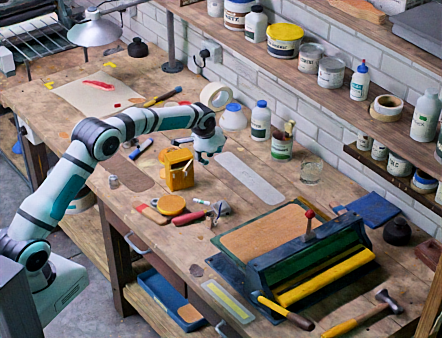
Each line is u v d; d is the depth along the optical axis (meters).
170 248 2.371
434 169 2.005
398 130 2.141
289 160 2.709
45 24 3.405
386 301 2.165
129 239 2.654
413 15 1.900
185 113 2.134
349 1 2.033
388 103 2.221
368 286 2.244
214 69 3.085
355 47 2.341
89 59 3.445
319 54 2.327
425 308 1.838
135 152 2.714
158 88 3.078
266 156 2.731
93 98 3.022
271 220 2.352
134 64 3.225
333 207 2.495
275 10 2.585
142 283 3.014
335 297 2.212
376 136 2.127
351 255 2.230
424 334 1.887
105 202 2.588
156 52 3.303
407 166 2.291
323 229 2.210
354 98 2.253
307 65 2.354
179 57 3.273
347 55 2.389
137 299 3.023
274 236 2.297
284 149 2.661
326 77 2.284
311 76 2.362
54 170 1.886
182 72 3.173
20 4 3.553
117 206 2.523
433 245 2.316
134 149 2.764
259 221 2.348
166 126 2.088
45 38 3.568
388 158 2.390
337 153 2.662
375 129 2.145
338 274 2.180
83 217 3.372
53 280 1.955
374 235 2.414
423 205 2.244
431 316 1.832
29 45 3.252
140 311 3.012
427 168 2.012
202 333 2.867
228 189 2.591
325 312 2.167
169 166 2.507
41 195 1.865
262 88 2.867
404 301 2.197
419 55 1.869
